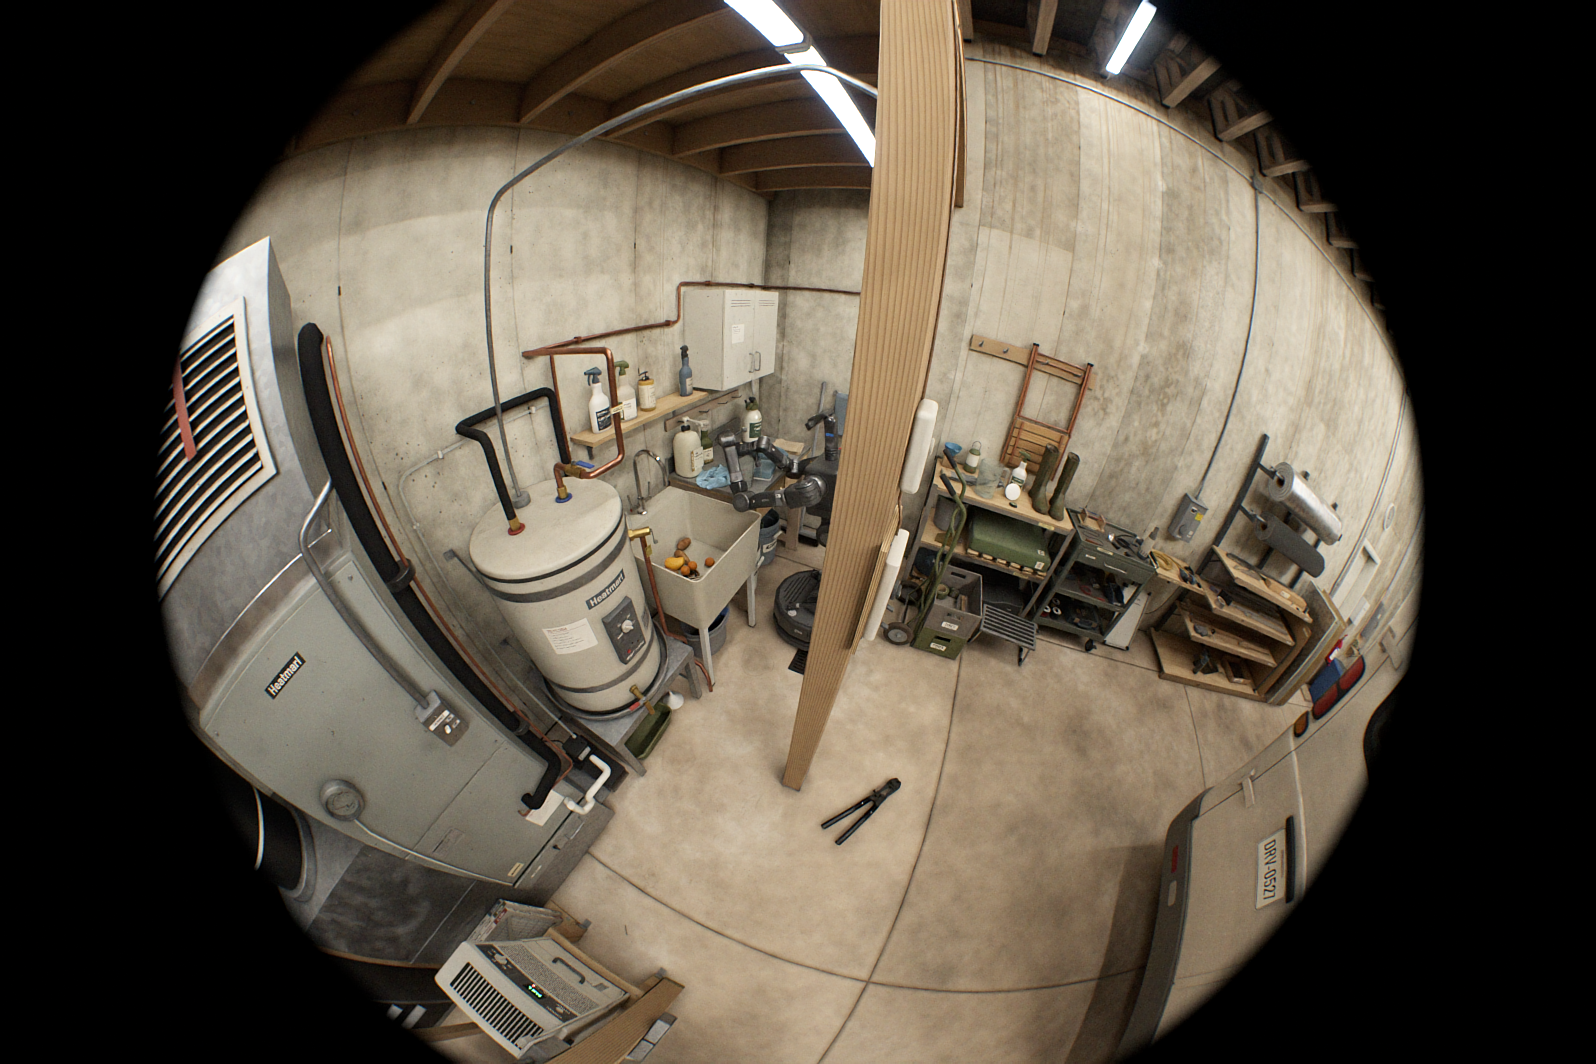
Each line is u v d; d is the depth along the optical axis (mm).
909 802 1386
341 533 312
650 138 879
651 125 833
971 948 695
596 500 1053
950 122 209
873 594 592
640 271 1298
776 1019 474
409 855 275
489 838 550
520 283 837
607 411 1339
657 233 1267
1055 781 1356
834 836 1257
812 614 2074
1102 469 1899
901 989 577
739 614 2359
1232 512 1361
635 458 1557
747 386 2550
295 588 186
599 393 1279
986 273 1648
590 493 1085
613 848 1084
